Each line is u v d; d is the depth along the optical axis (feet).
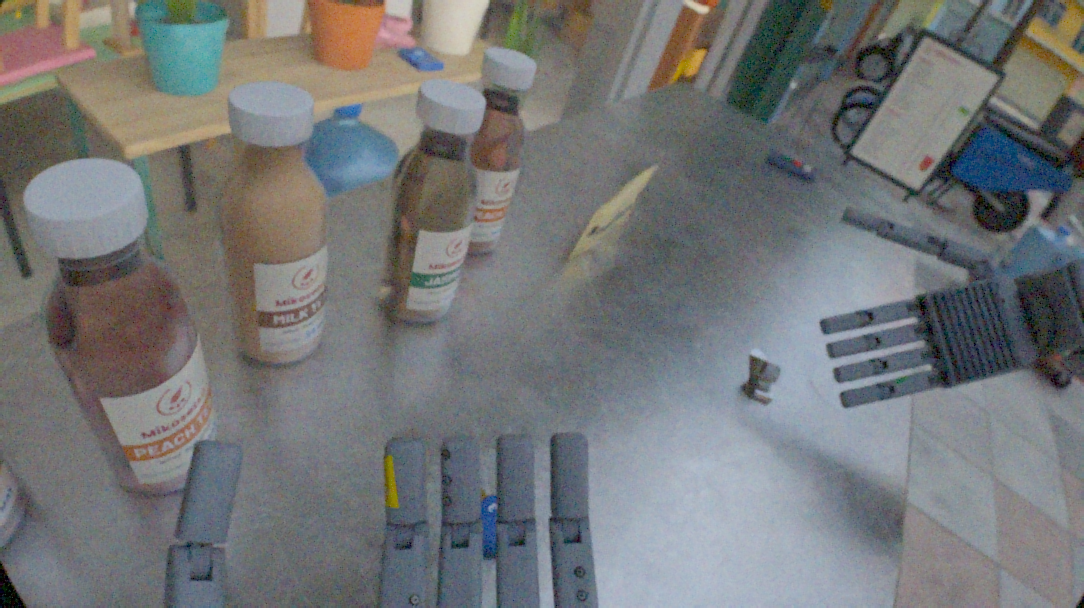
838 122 13.519
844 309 1.927
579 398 1.228
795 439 1.336
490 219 1.435
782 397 1.446
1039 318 1.229
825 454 1.326
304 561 0.799
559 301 1.470
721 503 1.122
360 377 1.093
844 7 16.307
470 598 0.557
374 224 1.482
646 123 2.781
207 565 0.457
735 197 2.395
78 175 0.530
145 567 0.709
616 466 1.117
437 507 0.937
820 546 1.106
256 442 0.919
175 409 0.701
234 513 0.817
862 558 1.109
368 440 0.993
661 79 7.832
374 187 1.616
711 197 2.313
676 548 1.012
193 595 0.426
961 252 1.359
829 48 10.876
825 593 1.019
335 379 1.071
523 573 0.579
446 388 1.138
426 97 0.939
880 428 1.470
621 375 1.325
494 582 0.867
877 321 1.347
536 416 1.153
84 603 0.635
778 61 7.609
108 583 0.671
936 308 1.312
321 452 0.946
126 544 0.722
